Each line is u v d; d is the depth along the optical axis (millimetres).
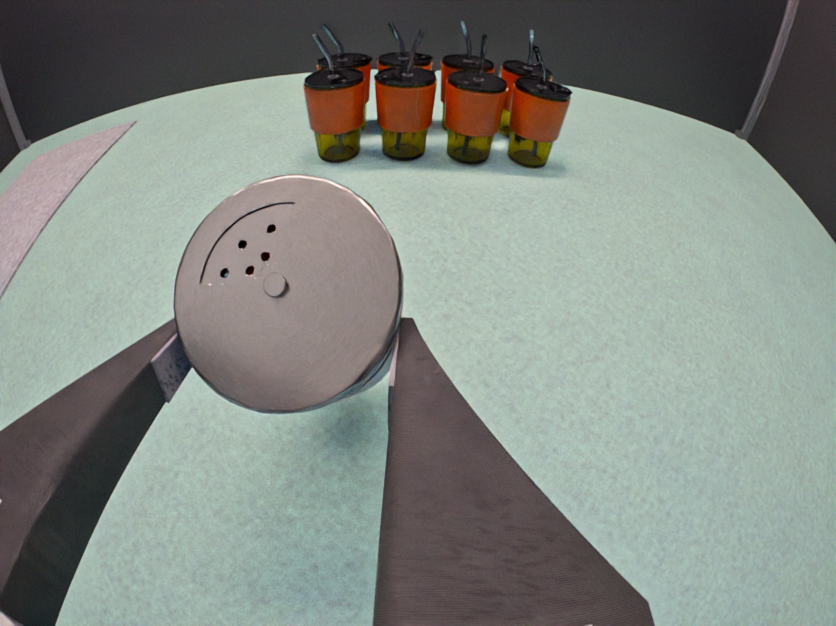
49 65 420
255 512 190
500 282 308
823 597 124
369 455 219
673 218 393
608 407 244
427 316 283
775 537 173
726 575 163
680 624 148
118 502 176
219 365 87
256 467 207
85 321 257
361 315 92
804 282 357
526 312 291
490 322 283
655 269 333
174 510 182
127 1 393
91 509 52
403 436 69
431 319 282
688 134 596
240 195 94
